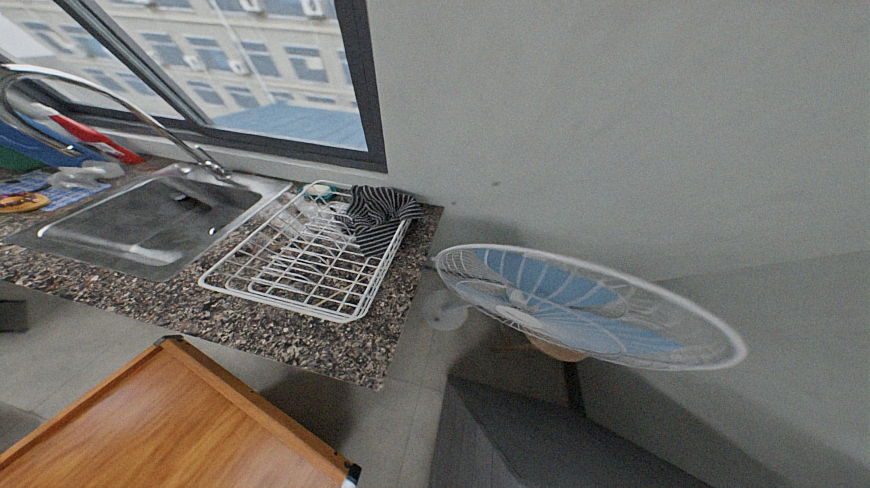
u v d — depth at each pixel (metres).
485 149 0.401
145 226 0.666
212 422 0.360
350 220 0.468
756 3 0.187
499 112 0.329
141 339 1.042
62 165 0.630
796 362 0.448
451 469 0.580
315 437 0.357
